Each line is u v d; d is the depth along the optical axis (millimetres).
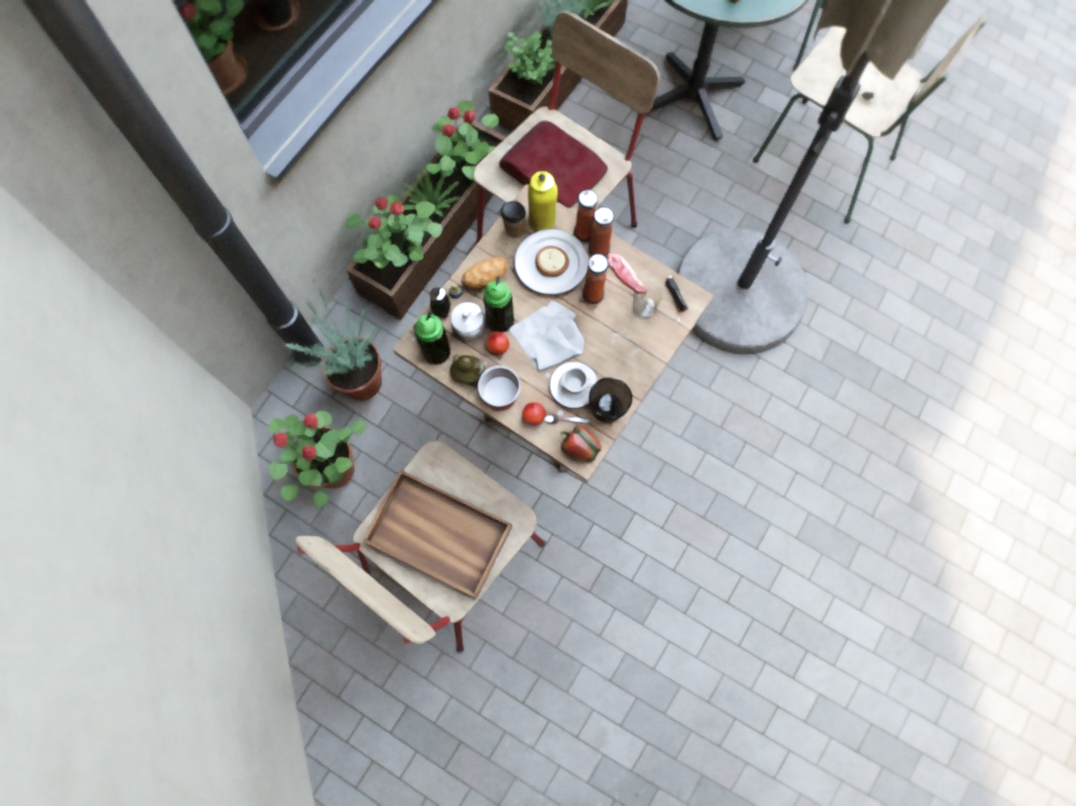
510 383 1924
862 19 1412
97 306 1653
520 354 1954
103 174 1540
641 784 2319
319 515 2575
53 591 1248
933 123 3028
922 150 2987
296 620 2474
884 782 2303
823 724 2362
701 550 2530
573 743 2358
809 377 2702
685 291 2001
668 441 2639
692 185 2934
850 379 2699
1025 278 2816
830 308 2780
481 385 1883
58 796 1098
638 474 2607
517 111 2849
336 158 2331
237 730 1889
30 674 1121
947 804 2276
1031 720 2344
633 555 2528
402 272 2630
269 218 2188
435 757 2349
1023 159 2981
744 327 2680
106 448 1567
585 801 2306
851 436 2638
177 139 1573
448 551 2073
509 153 2381
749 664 2422
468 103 2655
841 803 2288
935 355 2724
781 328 2683
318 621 2473
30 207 1407
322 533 2558
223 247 1910
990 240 2865
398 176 2753
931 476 2593
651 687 2406
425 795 2315
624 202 2913
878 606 2468
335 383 2532
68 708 1199
